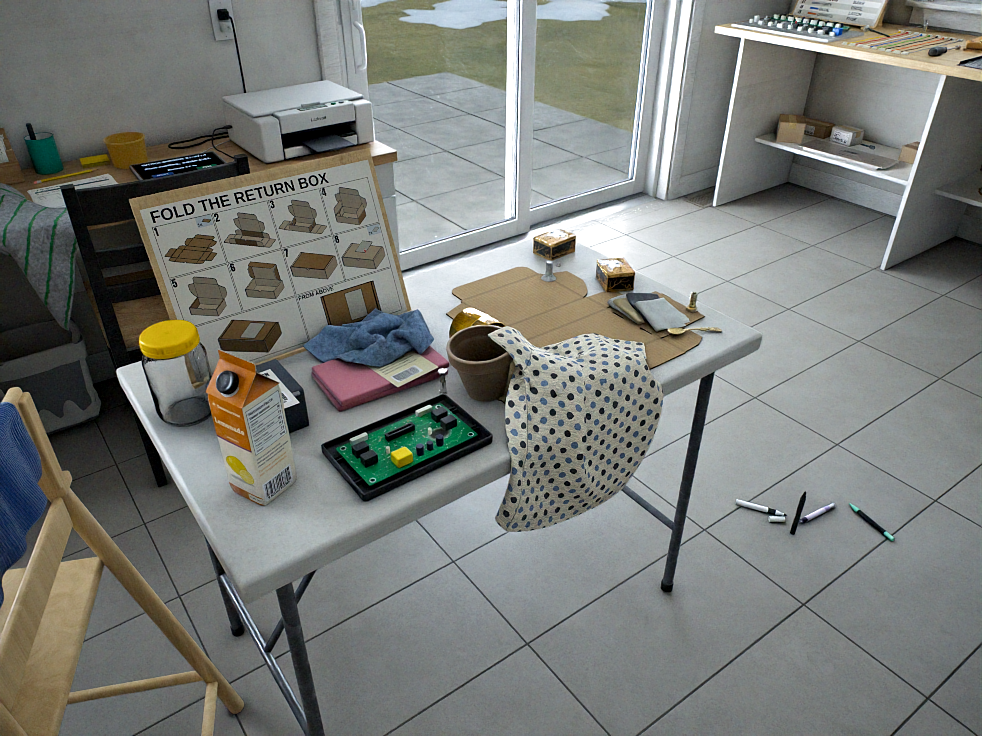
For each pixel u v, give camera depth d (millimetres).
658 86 3771
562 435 1206
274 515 1055
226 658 1714
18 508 959
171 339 1151
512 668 1687
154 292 1918
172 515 2095
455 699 1625
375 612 1817
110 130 2317
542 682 1657
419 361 1335
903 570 1910
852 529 2029
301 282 1384
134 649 1736
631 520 2064
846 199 3995
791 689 1638
